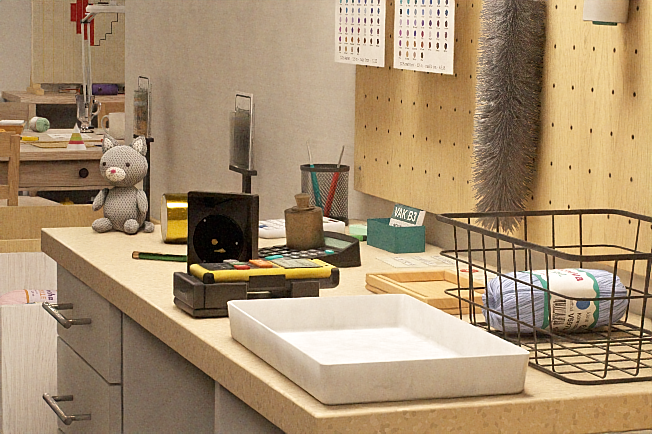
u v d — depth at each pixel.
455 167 2.450
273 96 3.310
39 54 8.394
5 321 2.904
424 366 1.561
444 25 2.341
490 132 2.176
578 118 2.102
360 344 1.808
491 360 1.582
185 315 1.974
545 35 2.178
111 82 8.538
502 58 2.169
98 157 5.841
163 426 2.423
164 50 4.074
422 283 2.182
